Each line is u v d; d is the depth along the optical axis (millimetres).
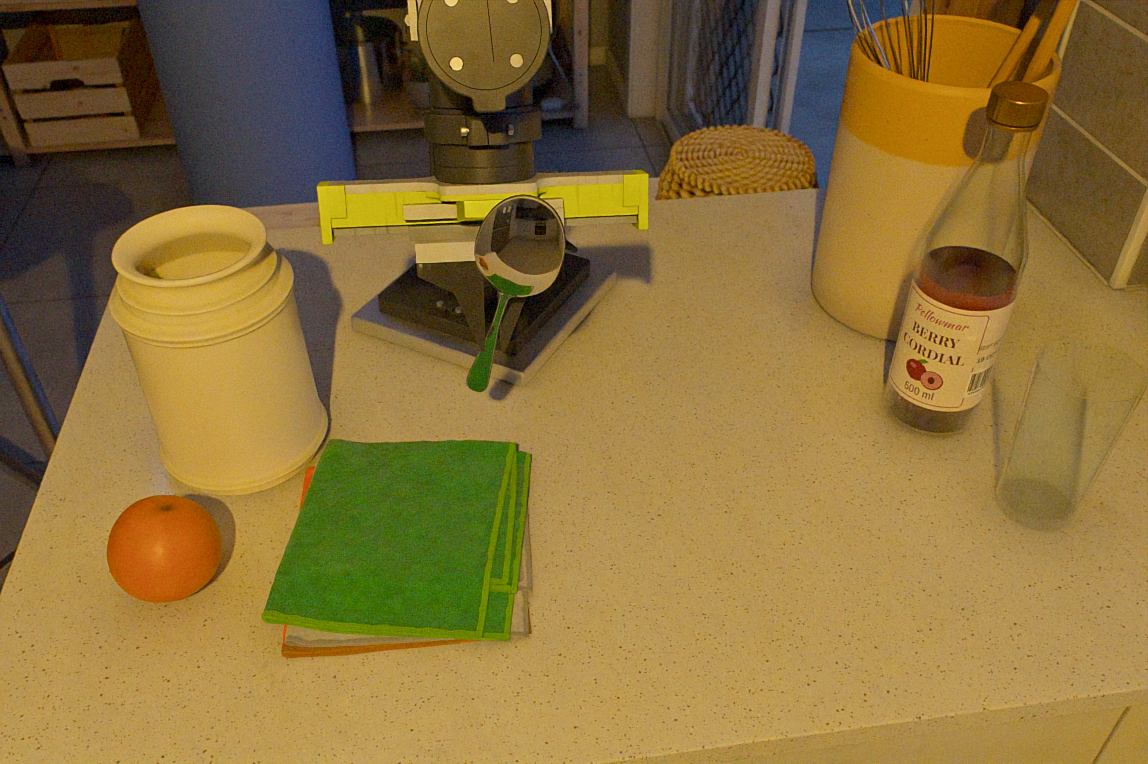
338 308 929
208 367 666
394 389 839
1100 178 950
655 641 645
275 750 587
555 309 893
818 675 625
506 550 681
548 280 538
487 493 719
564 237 518
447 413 816
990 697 613
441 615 648
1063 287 952
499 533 693
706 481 755
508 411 817
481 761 581
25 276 2573
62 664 633
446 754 585
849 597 671
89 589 678
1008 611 662
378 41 3124
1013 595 672
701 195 1174
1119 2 901
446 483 726
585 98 3159
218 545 662
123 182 2957
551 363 865
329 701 612
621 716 603
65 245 2688
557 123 3250
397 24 3438
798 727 597
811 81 3500
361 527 694
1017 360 867
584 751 586
